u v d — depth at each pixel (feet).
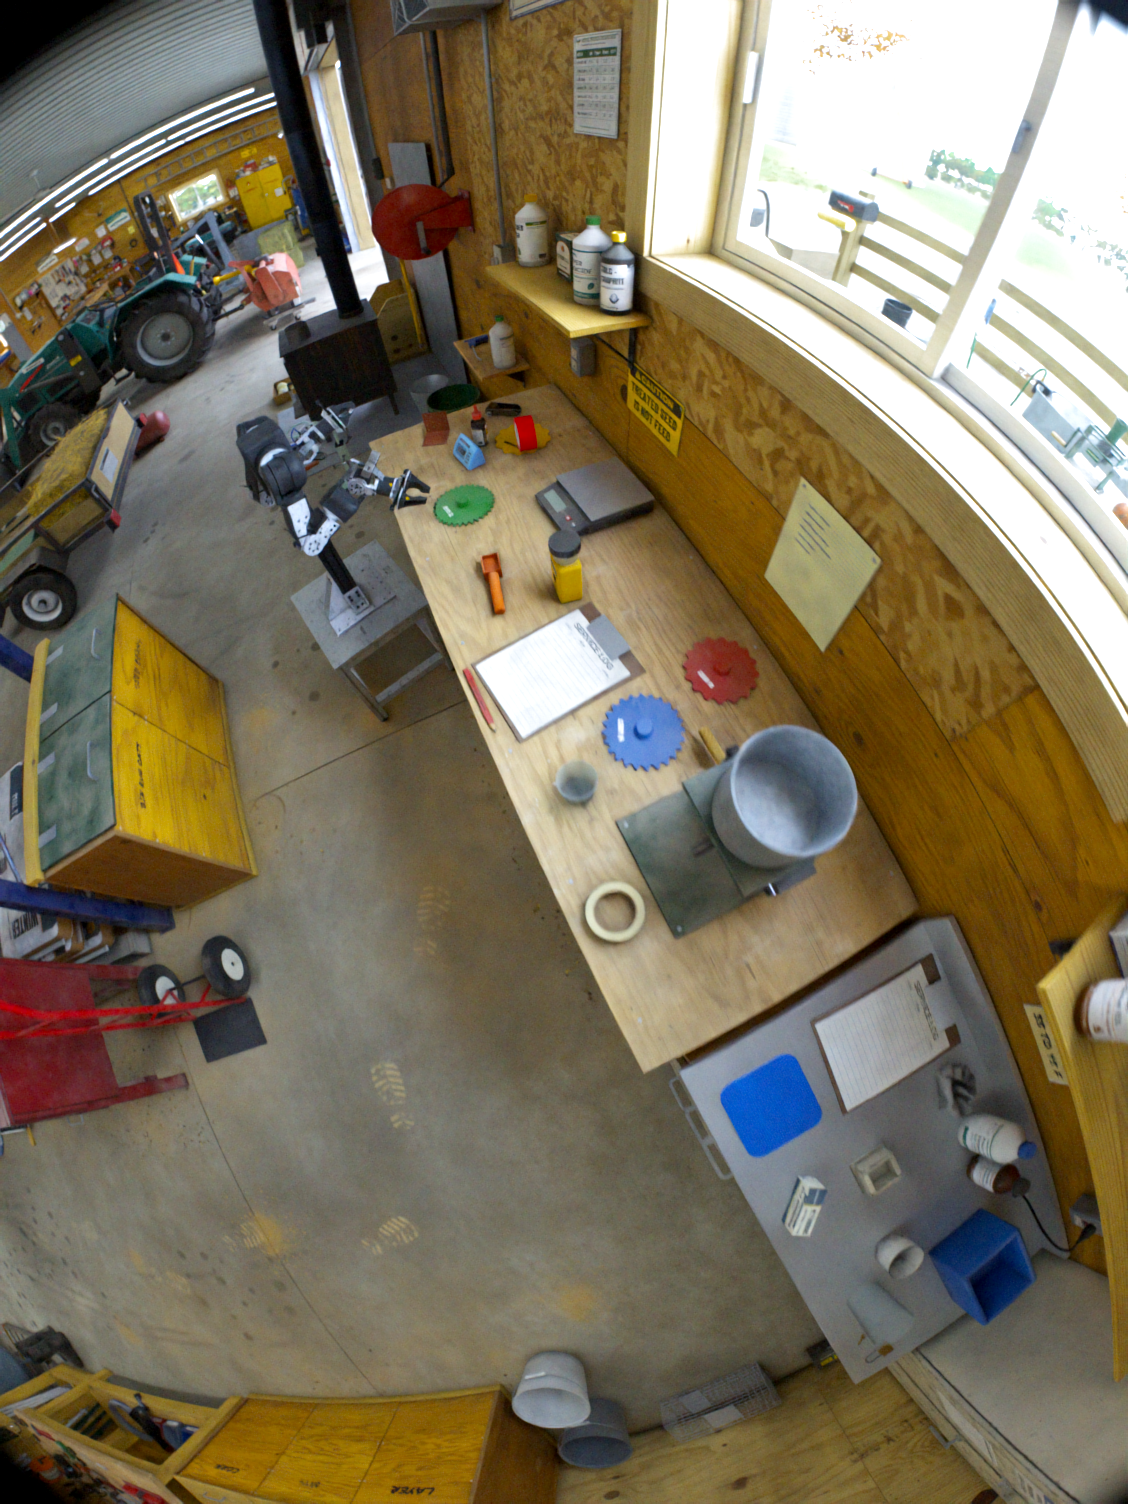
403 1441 2.476
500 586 3.907
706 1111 2.764
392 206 3.716
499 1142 5.086
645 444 4.021
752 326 2.132
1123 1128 1.160
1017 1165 2.445
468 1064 5.402
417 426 4.759
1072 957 1.452
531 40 1.309
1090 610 1.479
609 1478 2.438
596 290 2.825
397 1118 5.134
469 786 6.514
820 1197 2.345
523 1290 4.356
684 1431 3.148
